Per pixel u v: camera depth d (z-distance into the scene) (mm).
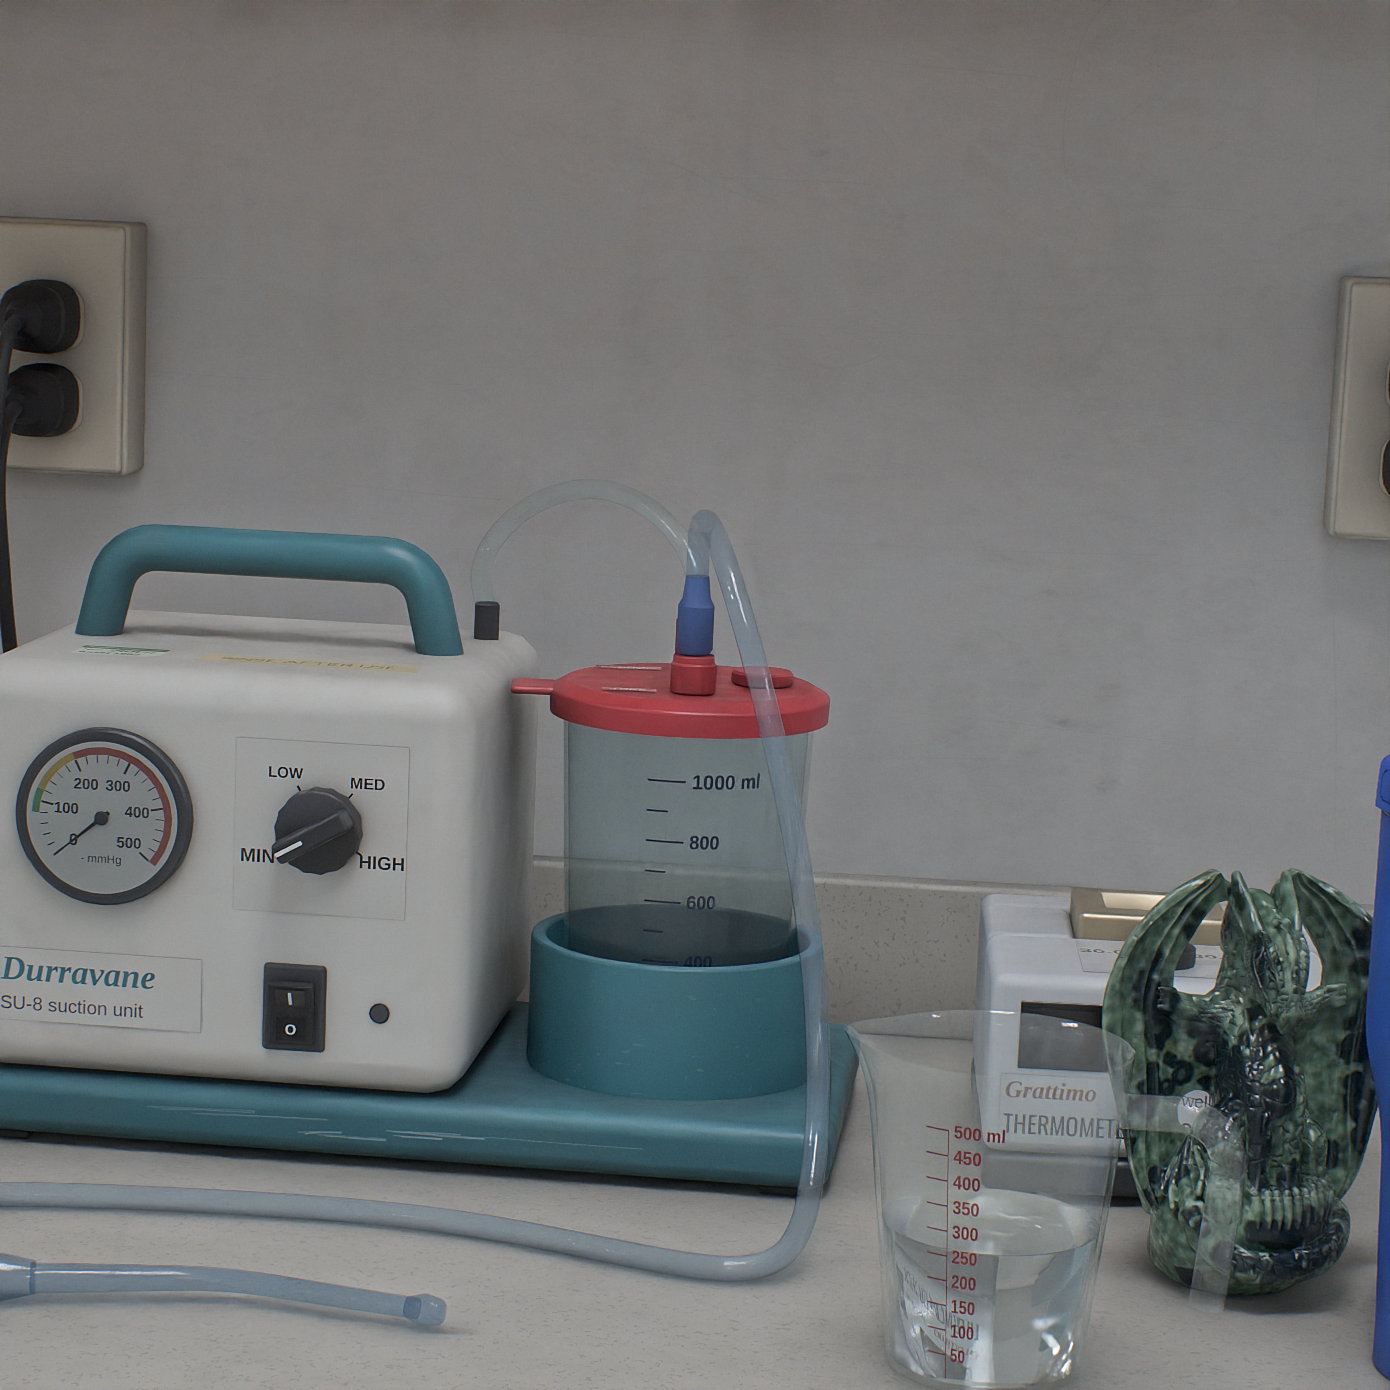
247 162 1627
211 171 1629
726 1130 1369
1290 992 1241
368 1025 1377
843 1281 1275
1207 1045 1278
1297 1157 1257
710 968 1394
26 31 1627
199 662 1391
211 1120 1391
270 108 1622
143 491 1655
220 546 1440
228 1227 1307
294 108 1621
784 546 1632
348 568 1435
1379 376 1556
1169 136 1588
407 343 1633
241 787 1368
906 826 1647
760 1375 1172
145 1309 1212
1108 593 1622
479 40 1609
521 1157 1379
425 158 1619
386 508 1646
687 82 1603
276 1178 1372
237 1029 1384
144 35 1622
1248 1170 1257
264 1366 1161
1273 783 1629
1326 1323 1250
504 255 1623
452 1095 1393
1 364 1529
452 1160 1385
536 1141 1377
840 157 1602
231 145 1626
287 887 1372
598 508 1637
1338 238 1588
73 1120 1398
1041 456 1615
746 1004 1401
